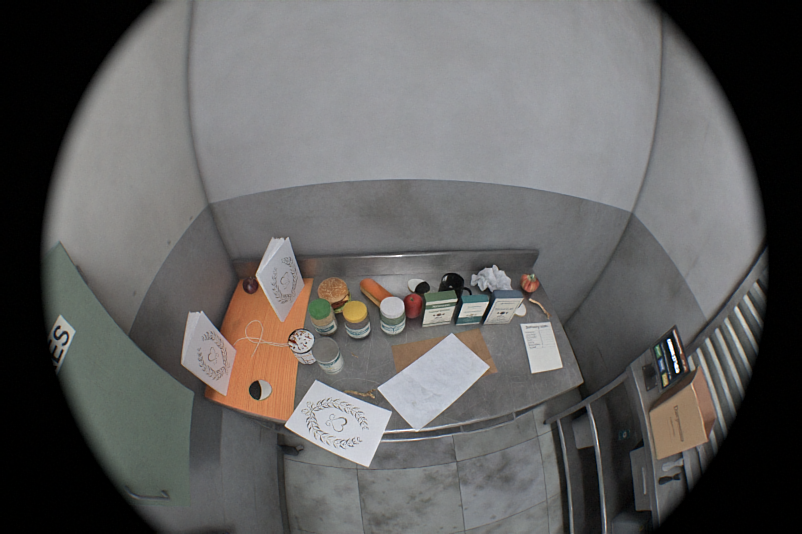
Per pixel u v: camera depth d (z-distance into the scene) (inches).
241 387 22.54
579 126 22.97
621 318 38.55
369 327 29.97
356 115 23.05
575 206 33.28
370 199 31.04
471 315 30.96
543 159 27.62
